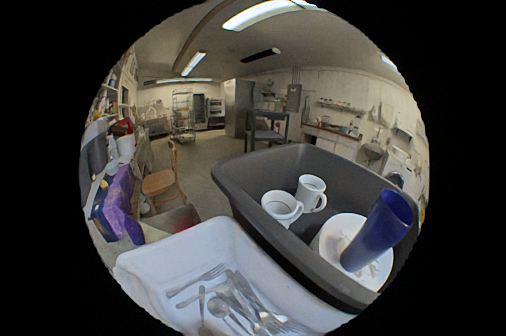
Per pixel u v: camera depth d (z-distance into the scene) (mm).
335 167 374
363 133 1949
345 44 983
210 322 115
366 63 1114
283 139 1899
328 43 1200
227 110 4149
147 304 63
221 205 1513
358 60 1194
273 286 148
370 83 1424
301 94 2757
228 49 2251
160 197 1506
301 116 2908
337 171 370
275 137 1929
